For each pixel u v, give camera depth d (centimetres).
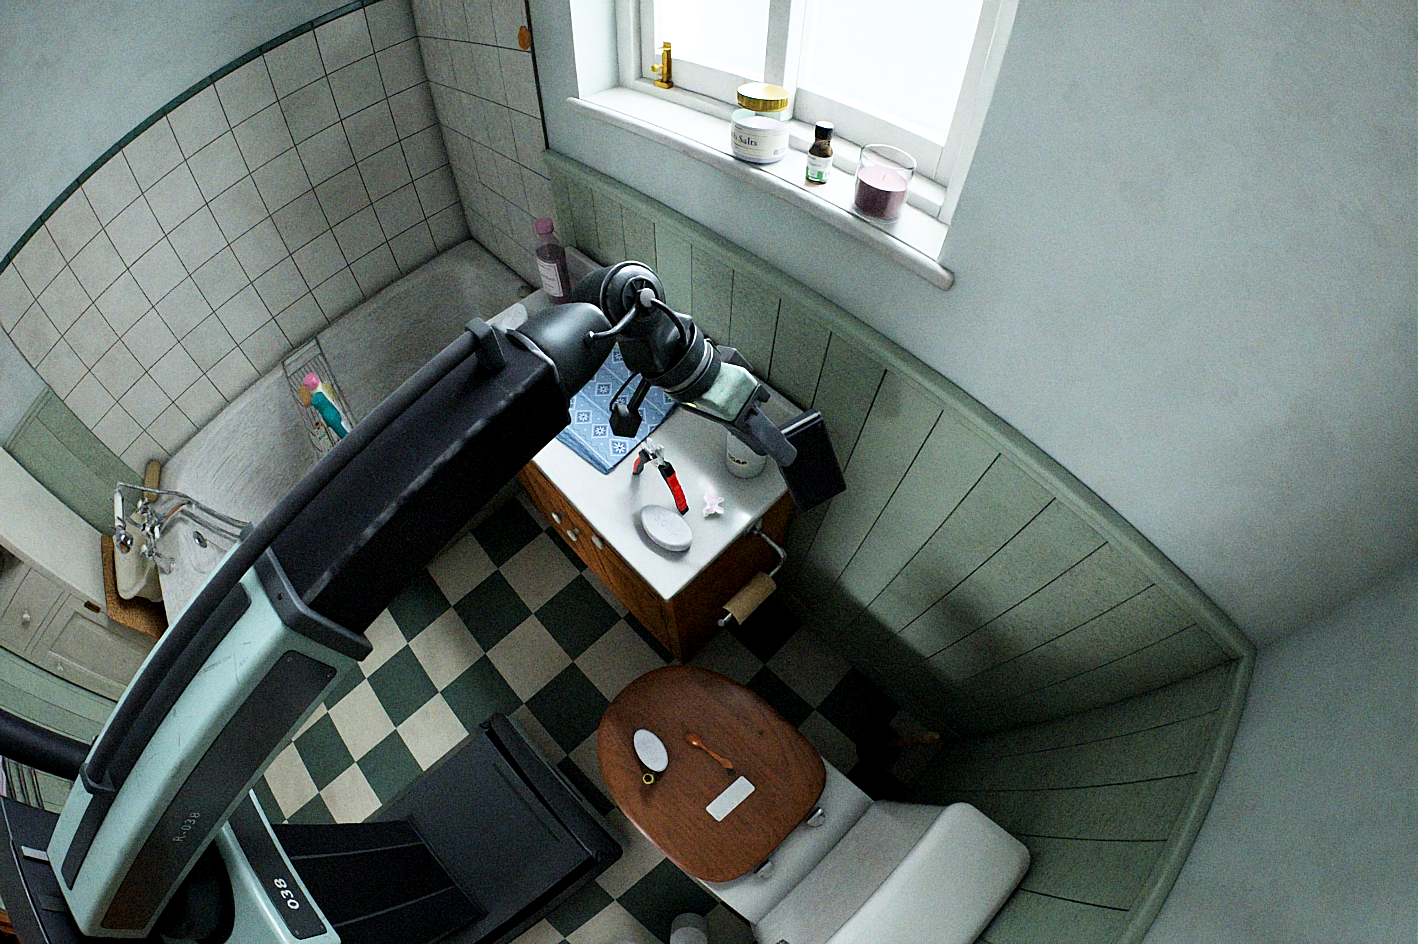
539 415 38.3
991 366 58.4
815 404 87.2
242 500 135.6
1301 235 22.6
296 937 22.0
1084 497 55.3
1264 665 39.3
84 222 55.8
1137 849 37.6
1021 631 80.0
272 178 100.6
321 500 29.4
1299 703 29.0
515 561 162.4
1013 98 37.0
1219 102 22.7
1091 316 44.6
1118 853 40.1
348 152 115.1
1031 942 38.8
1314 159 18.1
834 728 137.2
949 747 126.8
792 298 73.5
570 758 129.6
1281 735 28.9
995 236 48.0
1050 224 42.5
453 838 92.6
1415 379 16.5
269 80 81.7
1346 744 18.4
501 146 111.6
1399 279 15.2
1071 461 56.5
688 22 68.9
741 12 61.8
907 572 96.7
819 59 63.1
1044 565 67.8
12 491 49.7
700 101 75.3
